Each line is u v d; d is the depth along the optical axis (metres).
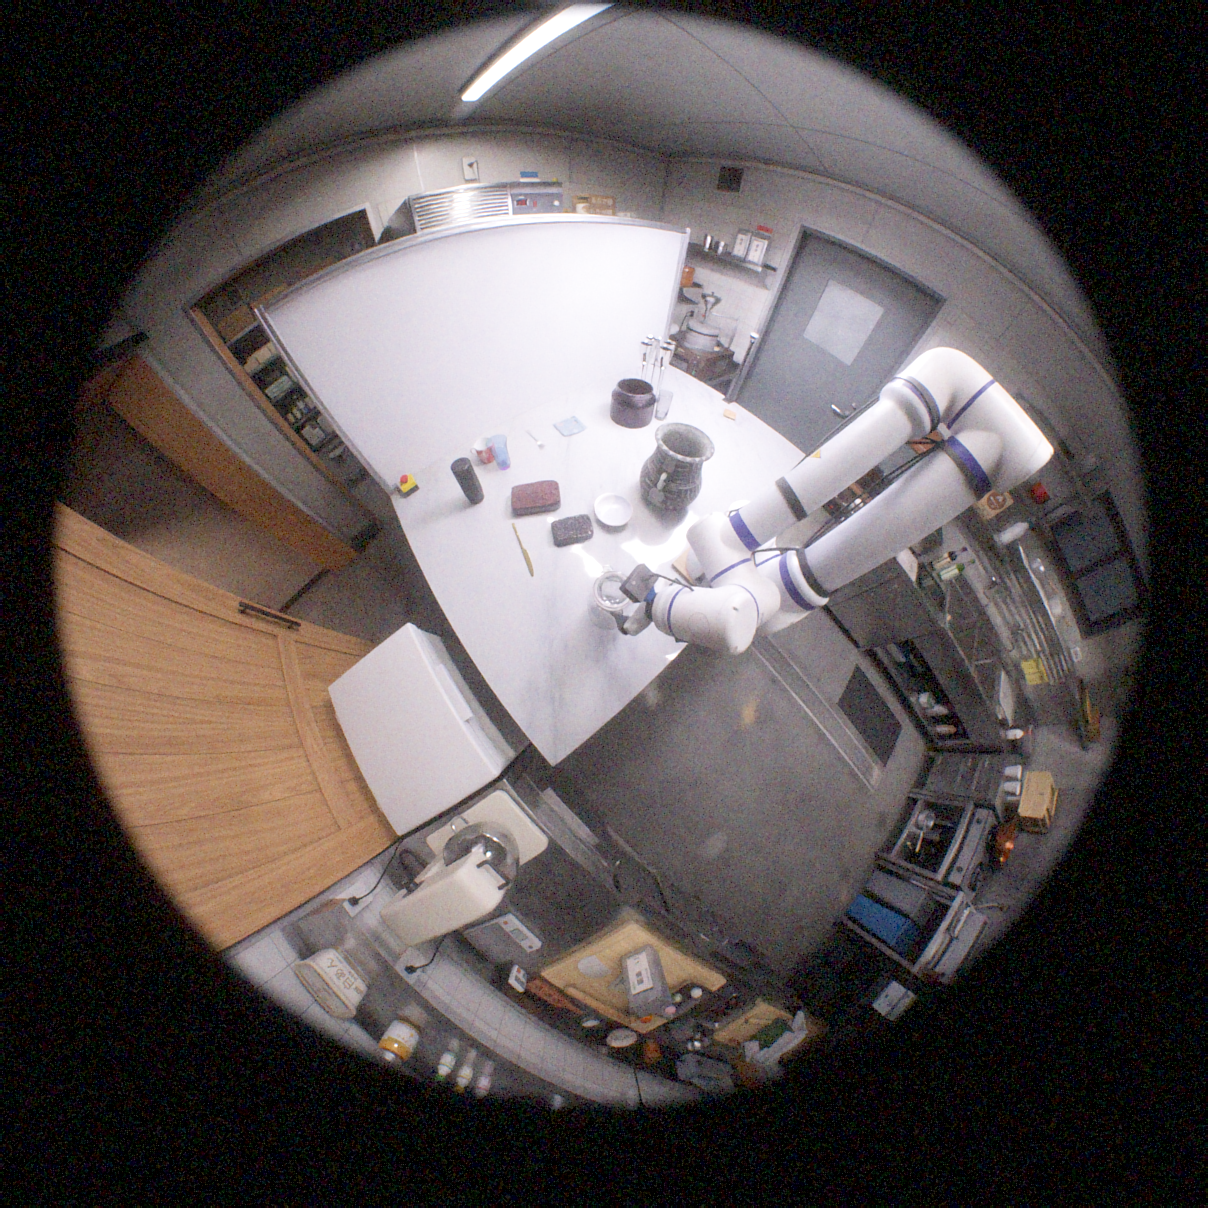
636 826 1.139
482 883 0.298
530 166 0.593
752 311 1.341
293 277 0.979
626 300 1.058
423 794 0.559
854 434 0.312
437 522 0.951
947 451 0.216
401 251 0.396
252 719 0.353
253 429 0.711
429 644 0.857
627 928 0.404
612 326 1.154
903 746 1.216
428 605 1.661
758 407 1.915
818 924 0.622
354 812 0.471
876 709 1.388
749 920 0.754
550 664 0.757
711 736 1.386
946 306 0.418
